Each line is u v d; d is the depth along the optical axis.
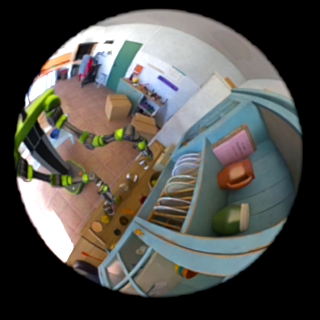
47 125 0.445
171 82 1.788
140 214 0.406
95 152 1.517
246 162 0.226
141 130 1.730
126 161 1.823
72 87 1.589
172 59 1.336
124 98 1.923
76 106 1.555
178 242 0.132
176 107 2.186
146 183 0.922
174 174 0.588
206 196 0.243
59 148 1.035
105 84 2.485
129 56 1.514
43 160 0.314
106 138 0.510
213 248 0.069
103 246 0.369
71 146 1.233
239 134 0.305
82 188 1.051
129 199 0.749
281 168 0.102
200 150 0.547
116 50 1.353
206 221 0.196
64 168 0.760
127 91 1.994
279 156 0.130
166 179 0.604
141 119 1.879
